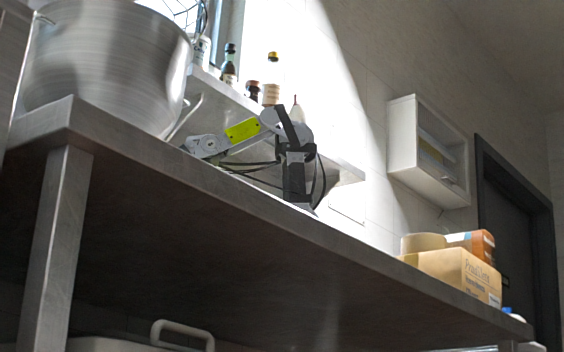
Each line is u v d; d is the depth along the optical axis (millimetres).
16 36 778
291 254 1142
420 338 1743
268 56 2132
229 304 1495
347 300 1409
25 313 741
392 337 1745
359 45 2817
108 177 884
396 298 1377
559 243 4329
